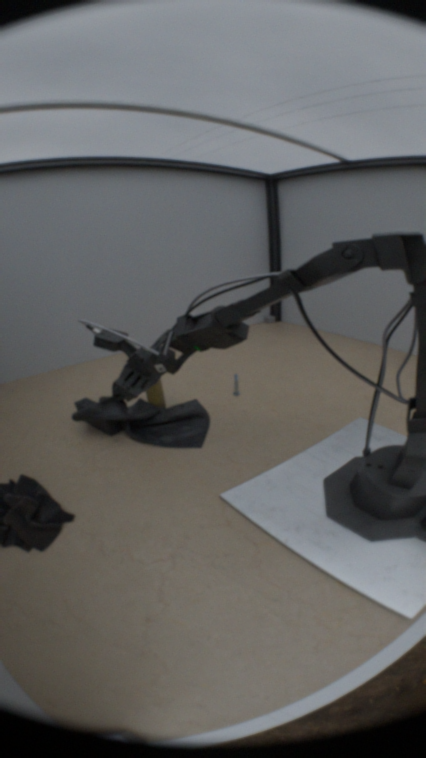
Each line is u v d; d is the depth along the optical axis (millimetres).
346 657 129
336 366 905
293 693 81
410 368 864
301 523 359
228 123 503
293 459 501
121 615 213
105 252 899
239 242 1175
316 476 453
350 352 1019
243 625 204
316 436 575
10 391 815
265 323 1427
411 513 319
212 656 155
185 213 984
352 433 560
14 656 97
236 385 741
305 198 1030
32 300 832
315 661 132
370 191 806
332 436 556
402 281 901
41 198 682
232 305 367
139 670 124
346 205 913
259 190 1099
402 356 966
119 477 479
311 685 91
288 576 277
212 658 151
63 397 773
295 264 1246
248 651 161
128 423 588
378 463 371
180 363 496
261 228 1202
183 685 103
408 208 739
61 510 368
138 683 100
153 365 474
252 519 375
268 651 159
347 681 87
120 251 926
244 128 539
